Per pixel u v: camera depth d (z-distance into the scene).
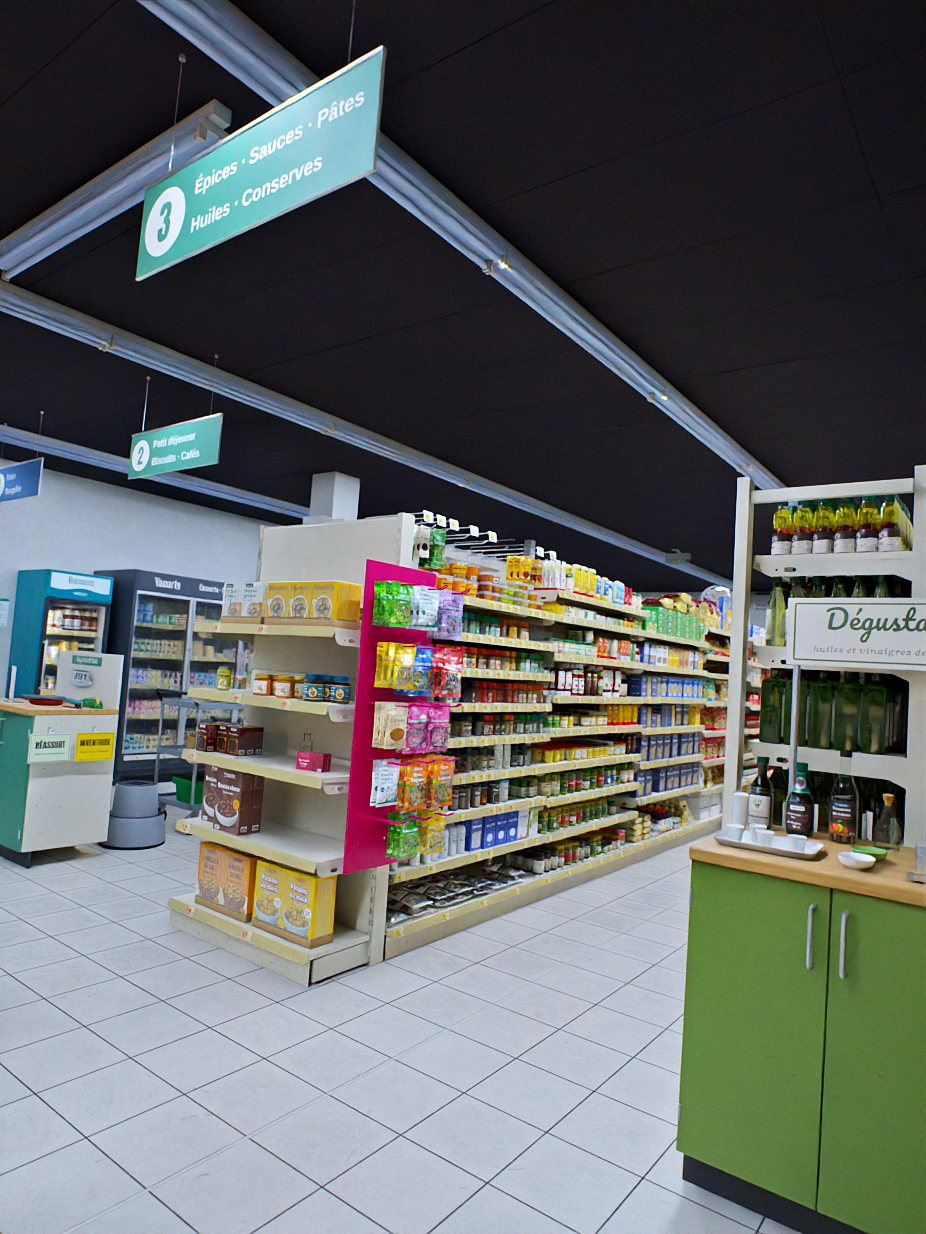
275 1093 2.308
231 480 7.264
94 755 4.659
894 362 3.695
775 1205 1.886
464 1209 1.861
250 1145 2.050
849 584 2.546
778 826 2.396
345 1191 1.896
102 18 1.961
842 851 2.077
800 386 4.077
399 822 3.094
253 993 2.987
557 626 5.537
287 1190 1.884
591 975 3.404
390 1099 2.320
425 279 3.224
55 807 4.504
